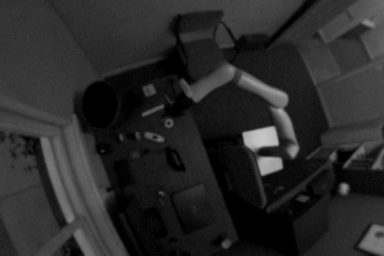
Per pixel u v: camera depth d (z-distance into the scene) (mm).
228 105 2011
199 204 1032
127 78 1795
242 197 1117
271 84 2218
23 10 357
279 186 1397
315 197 1012
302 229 883
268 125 2100
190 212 1012
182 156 1079
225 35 1815
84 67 1127
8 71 300
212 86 611
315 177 1264
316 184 1176
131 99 1061
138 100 1064
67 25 826
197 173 1083
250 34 1899
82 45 1091
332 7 1282
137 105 1014
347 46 3189
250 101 2091
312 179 1263
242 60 2169
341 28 2284
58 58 678
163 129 1078
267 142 1216
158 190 1013
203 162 1102
